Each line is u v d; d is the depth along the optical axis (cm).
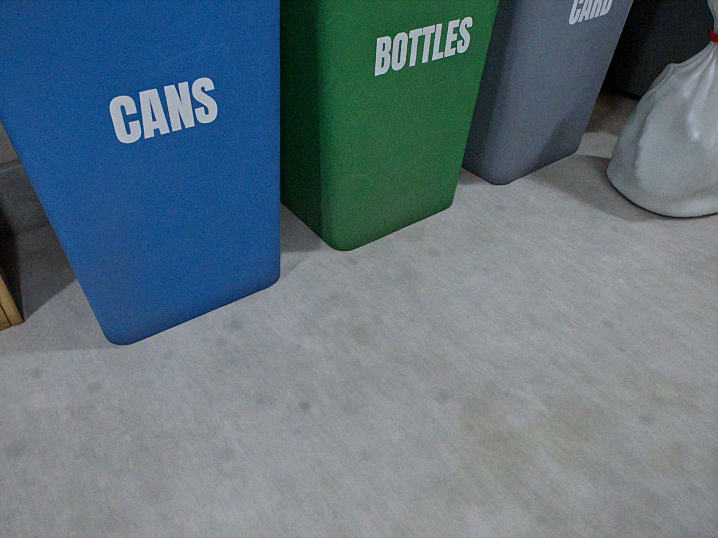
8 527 70.5
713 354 93.9
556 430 82.3
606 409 85.3
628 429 82.6
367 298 103.0
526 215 123.8
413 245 115.1
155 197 80.2
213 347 93.5
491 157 129.1
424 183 114.7
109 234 79.4
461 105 107.8
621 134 130.2
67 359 91.2
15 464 77.0
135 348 93.1
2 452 78.4
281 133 110.4
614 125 157.8
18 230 115.6
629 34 160.0
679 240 117.7
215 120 78.7
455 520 72.0
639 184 120.5
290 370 90.1
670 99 113.9
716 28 109.6
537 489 75.3
